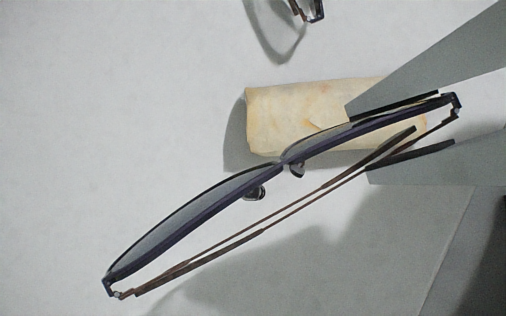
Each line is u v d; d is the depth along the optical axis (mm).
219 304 624
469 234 1446
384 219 626
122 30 629
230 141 627
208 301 624
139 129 627
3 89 628
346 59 629
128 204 626
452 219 626
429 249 626
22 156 626
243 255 625
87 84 628
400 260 626
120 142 627
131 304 624
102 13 629
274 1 630
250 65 628
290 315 624
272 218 626
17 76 628
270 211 626
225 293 625
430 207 626
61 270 625
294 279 625
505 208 1447
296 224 626
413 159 456
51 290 624
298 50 629
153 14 629
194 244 625
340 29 629
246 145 627
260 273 625
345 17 629
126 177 626
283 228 626
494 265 1445
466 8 630
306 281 625
